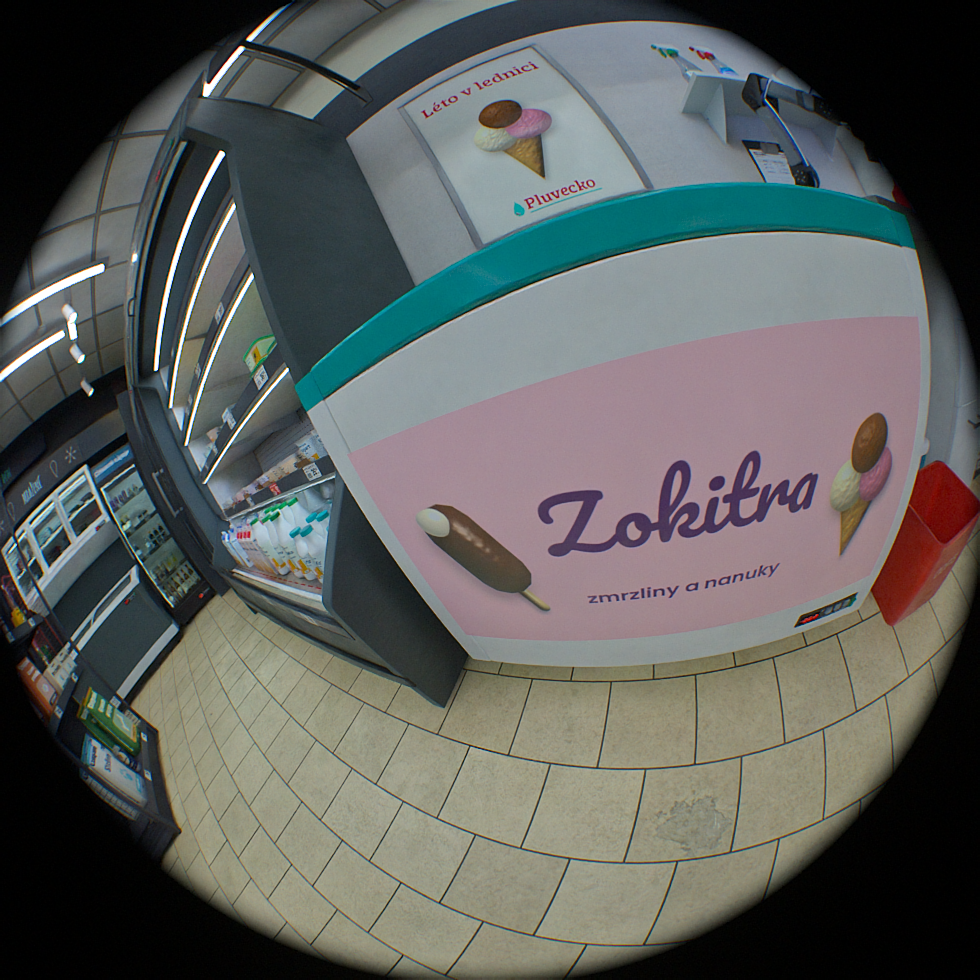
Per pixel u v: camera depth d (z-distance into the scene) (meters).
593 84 0.269
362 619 0.491
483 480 0.357
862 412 0.122
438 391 0.317
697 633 0.368
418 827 0.309
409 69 0.307
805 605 0.256
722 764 0.224
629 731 0.405
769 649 0.360
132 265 0.311
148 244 0.270
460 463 0.356
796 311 0.131
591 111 0.355
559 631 0.471
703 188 0.114
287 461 0.773
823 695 0.170
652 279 0.187
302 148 0.384
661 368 0.223
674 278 0.178
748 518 0.251
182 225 0.351
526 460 0.323
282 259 0.415
